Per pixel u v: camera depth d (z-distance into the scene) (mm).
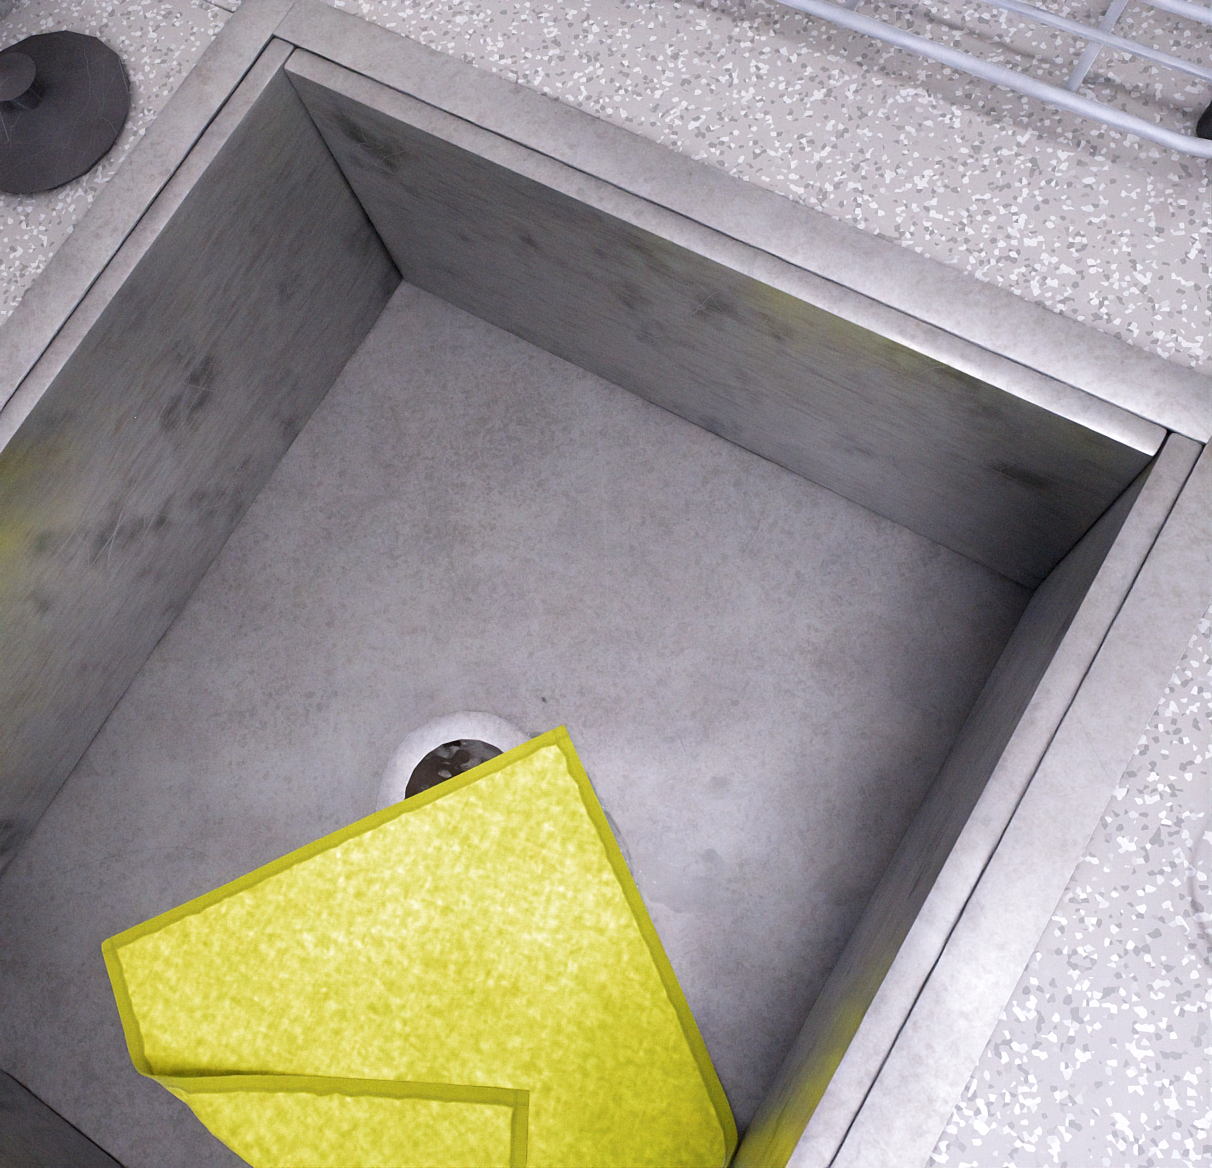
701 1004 471
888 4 402
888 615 503
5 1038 509
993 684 453
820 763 490
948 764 456
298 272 504
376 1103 476
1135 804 320
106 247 420
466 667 524
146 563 510
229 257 460
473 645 527
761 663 505
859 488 498
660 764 500
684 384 500
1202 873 313
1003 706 382
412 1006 486
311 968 496
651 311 449
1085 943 312
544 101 410
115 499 470
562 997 478
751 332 417
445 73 419
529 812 500
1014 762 327
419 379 568
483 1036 478
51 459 428
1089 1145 299
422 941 492
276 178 461
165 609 540
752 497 526
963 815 334
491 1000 482
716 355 453
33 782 515
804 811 486
